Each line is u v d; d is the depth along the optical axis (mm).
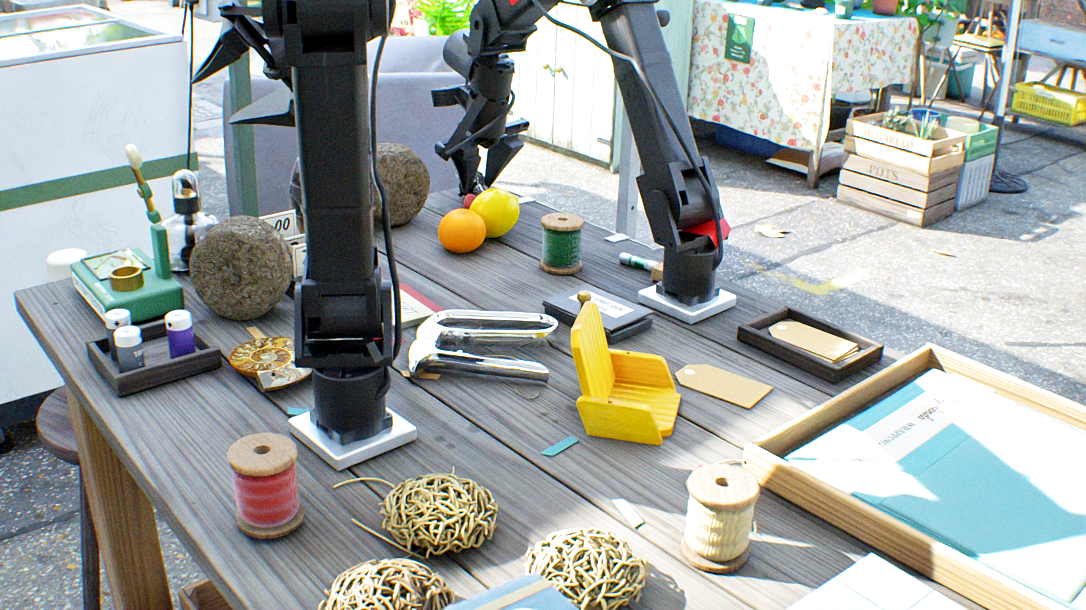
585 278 1205
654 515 769
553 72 4538
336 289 786
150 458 807
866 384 913
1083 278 3483
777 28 4180
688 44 4493
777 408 929
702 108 4585
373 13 658
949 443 838
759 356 1027
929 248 3709
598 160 4507
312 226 755
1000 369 2781
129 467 822
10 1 2845
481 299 1139
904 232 3868
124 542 1202
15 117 1950
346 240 766
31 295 1102
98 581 1538
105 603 1752
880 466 803
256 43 945
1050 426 863
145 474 786
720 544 695
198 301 1106
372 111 781
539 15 1271
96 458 1143
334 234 761
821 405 874
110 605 1748
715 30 4442
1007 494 763
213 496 764
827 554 725
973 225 3992
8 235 2016
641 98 1092
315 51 673
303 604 655
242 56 2211
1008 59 4379
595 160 4522
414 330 1059
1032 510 742
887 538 716
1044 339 2979
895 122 3957
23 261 2056
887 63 4287
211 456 817
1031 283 3416
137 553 1219
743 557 710
